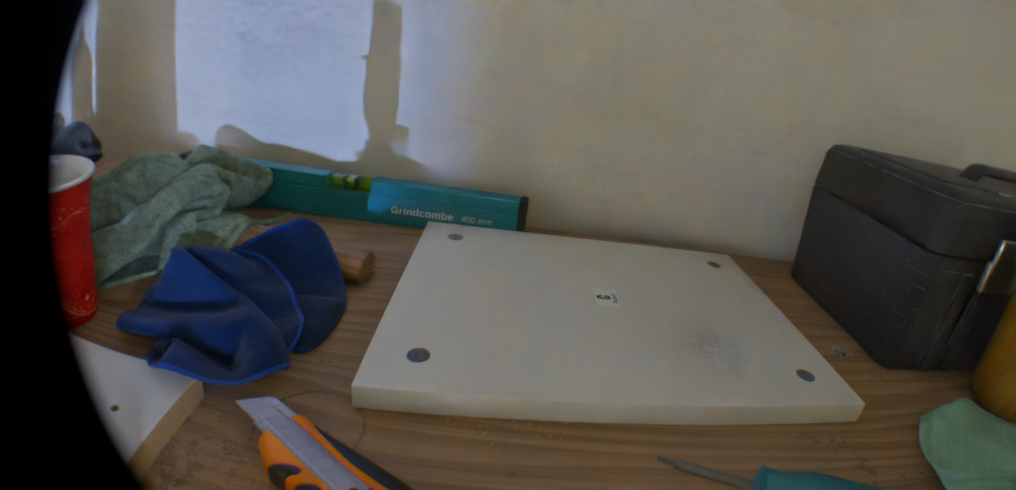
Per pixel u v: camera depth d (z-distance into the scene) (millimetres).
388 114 553
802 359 373
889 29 566
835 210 503
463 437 265
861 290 447
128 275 321
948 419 330
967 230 358
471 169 583
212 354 273
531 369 308
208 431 224
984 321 395
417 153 571
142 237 315
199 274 302
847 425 326
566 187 600
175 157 425
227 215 386
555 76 555
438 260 427
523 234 518
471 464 248
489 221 528
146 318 266
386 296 387
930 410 354
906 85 592
